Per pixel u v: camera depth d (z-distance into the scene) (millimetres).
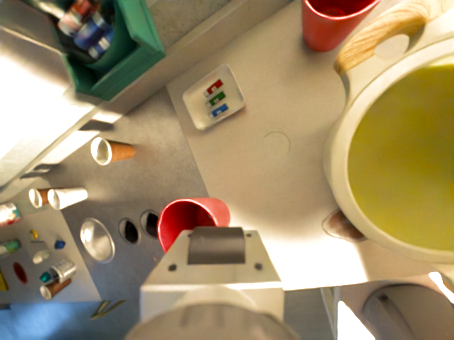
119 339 2378
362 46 154
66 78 270
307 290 1342
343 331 479
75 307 2634
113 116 408
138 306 2078
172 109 376
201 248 112
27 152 438
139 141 420
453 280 166
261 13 272
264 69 304
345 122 173
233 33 294
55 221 615
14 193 661
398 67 152
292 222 336
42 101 295
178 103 369
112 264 546
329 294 662
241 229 129
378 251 296
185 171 392
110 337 2451
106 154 399
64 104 325
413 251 172
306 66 283
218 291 82
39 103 296
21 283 839
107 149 402
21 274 849
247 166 345
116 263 538
